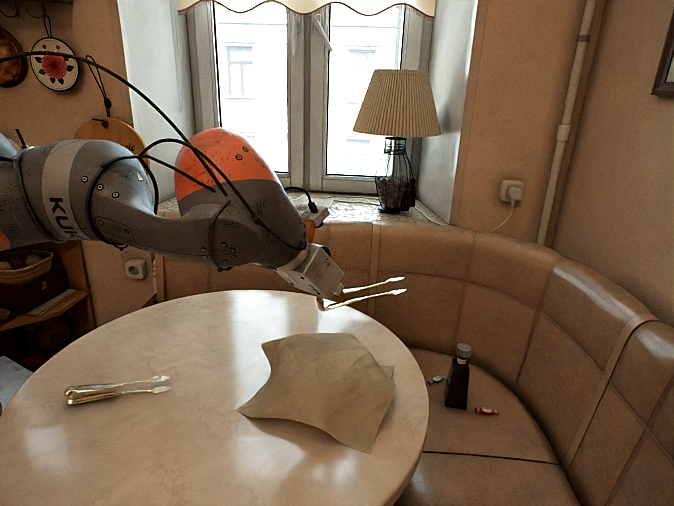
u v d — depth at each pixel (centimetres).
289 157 189.1
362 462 67.6
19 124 153.3
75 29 140.7
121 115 149.4
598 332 99.8
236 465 66.3
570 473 102.8
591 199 128.3
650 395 81.1
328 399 71.5
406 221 155.9
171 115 170.9
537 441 111.0
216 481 63.6
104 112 149.5
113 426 73.0
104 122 150.7
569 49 131.7
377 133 144.7
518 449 108.0
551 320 119.4
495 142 143.0
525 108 138.6
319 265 66.0
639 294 103.7
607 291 101.7
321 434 72.8
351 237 144.0
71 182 51.5
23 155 53.1
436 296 145.2
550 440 114.5
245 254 53.3
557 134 137.3
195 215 49.6
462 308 143.4
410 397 82.3
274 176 56.6
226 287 151.8
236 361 91.1
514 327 131.1
